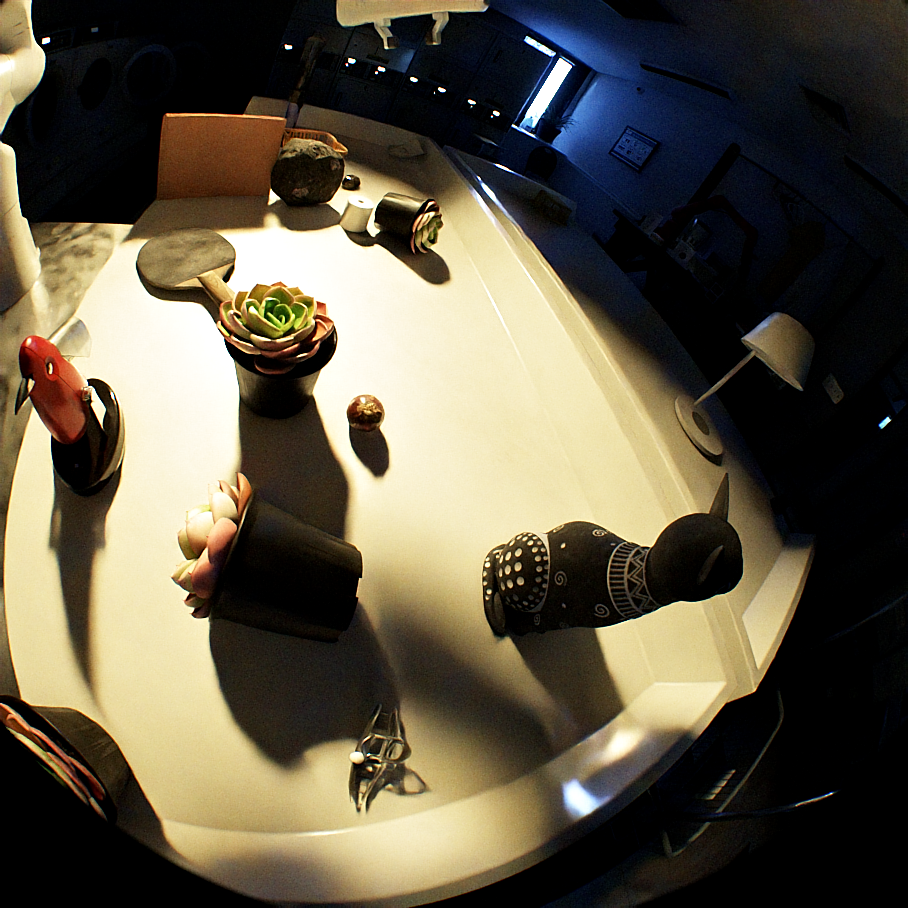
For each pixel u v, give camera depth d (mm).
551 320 599
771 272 1657
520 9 2691
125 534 192
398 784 140
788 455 1823
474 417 471
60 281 307
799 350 499
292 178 566
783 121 1414
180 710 117
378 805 117
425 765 162
